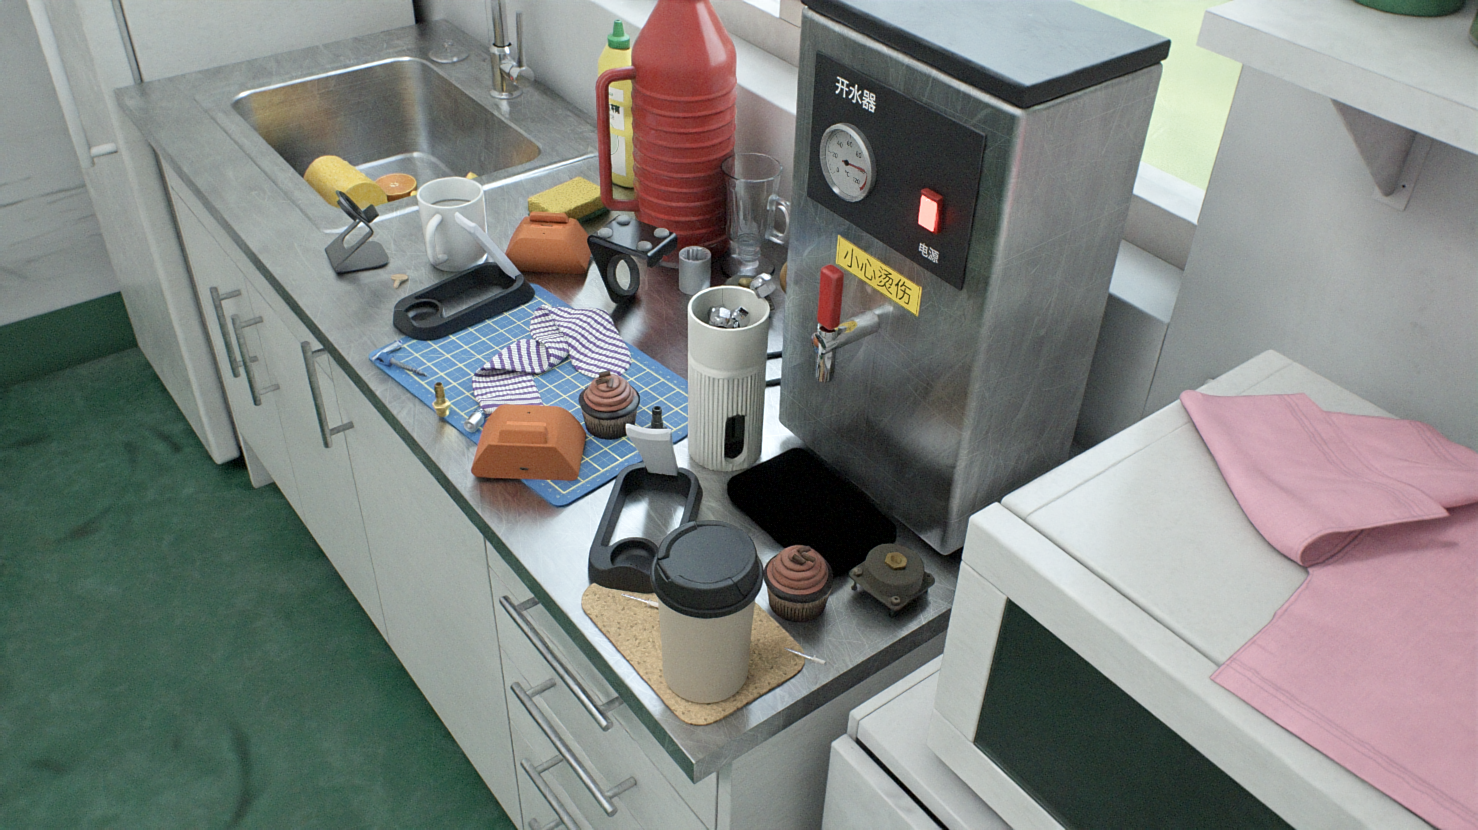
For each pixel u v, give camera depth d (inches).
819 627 44.63
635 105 59.54
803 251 46.92
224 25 82.22
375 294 60.85
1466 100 28.47
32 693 83.03
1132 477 35.28
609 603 45.08
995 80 36.17
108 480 99.90
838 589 46.15
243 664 85.55
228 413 97.53
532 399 54.13
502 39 77.04
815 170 44.35
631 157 69.09
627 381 52.41
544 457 49.51
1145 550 32.93
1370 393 41.57
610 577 45.44
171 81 79.66
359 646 87.15
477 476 50.19
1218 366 46.15
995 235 38.48
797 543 47.90
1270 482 34.34
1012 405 44.02
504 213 67.58
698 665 40.26
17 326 106.85
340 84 82.04
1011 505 34.26
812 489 50.41
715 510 49.34
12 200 101.60
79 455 102.19
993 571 33.88
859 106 41.20
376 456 64.85
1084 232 41.11
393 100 84.80
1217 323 45.50
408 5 89.33
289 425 79.94
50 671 84.53
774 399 55.20
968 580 34.95
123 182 86.27
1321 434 36.84
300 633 87.91
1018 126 36.18
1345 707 28.86
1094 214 40.92
